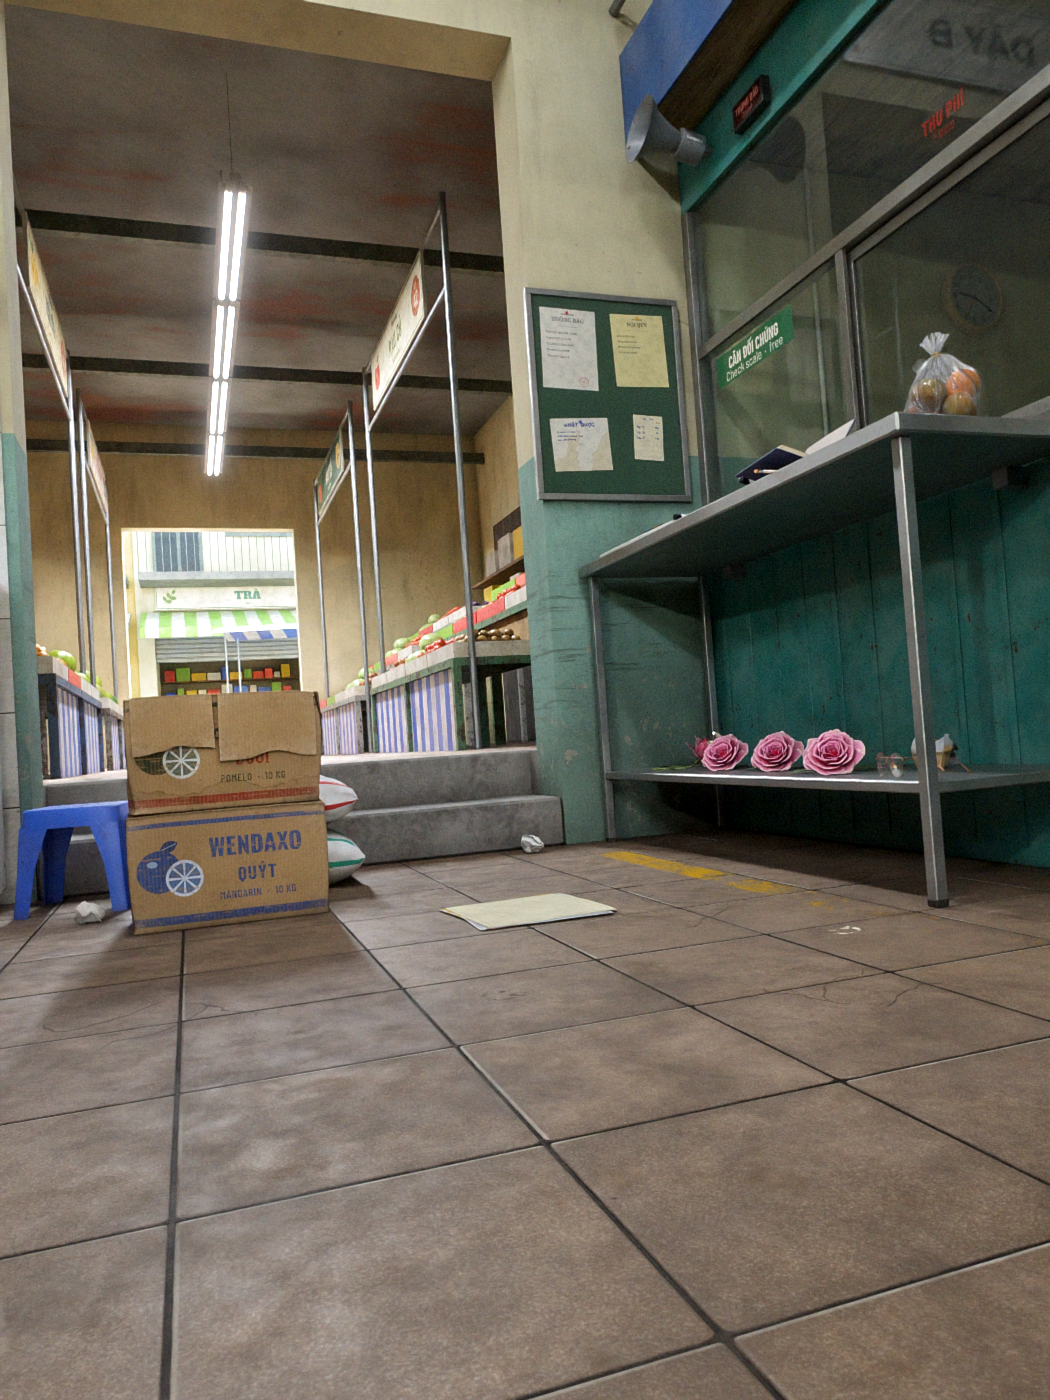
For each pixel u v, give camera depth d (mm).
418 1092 985
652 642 3234
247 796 2074
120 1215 761
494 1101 947
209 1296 639
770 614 2971
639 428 3244
